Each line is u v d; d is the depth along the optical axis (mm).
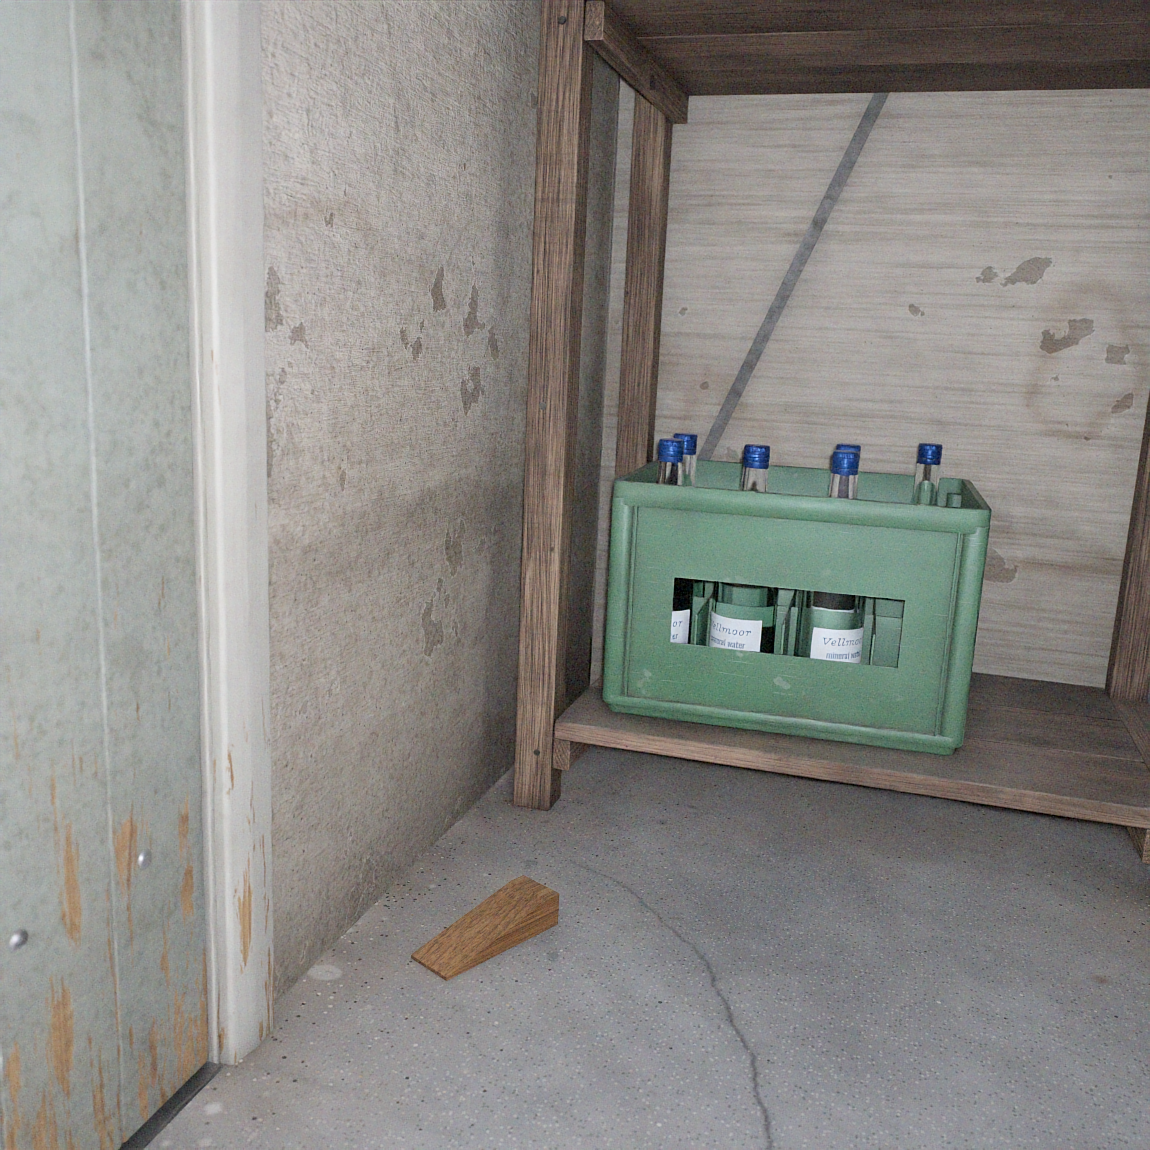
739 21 1127
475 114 1073
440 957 941
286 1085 784
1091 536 1455
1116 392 1413
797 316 1510
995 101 1391
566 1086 797
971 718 1310
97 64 590
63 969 637
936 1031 882
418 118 960
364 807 996
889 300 1471
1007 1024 896
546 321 1150
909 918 1057
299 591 846
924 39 1160
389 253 932
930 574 1149
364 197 881
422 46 953
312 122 796
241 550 740
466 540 1162
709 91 1443
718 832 1225
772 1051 848
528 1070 812
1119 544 1446
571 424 1184
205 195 678
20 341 559
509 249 1194
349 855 977
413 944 972
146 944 710
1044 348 1428
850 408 1513
